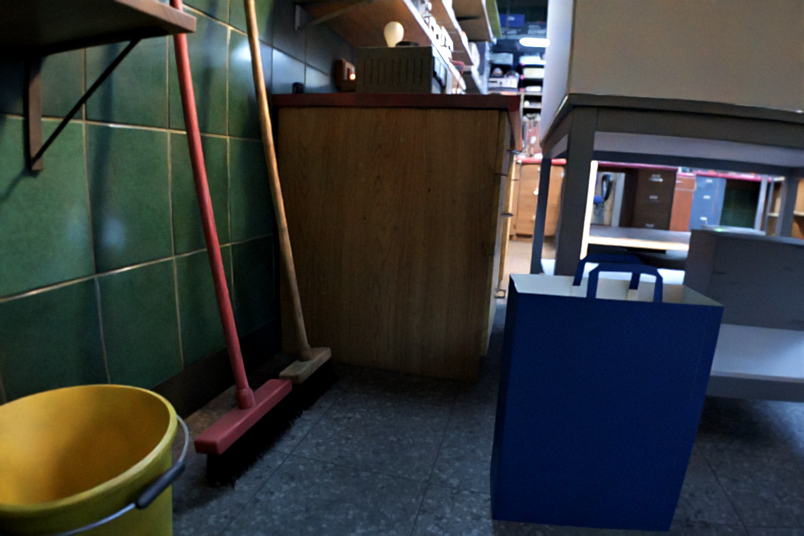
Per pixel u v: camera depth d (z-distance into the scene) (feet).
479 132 3.703
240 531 2.241
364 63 3.832
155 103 2.703
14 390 1.936
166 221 2.929
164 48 2.701
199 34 2.997
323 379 3.921
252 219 3.933
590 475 2.325
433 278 4.050
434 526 2.387
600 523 2.380
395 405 3.682
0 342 1.860
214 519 2.304
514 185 13.576
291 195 4.205
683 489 2.708
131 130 2.547
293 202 4.215
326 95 3.901
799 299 3.587
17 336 1.952
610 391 2.216
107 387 2.018
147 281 2.811
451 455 3.047
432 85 3.771
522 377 2.257
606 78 2.533
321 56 4.880
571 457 2.316
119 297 2.593
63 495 1.921
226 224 3.580
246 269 3.917
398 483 2.733
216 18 3.142
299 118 4.035
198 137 2.560
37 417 1.847
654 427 2.232
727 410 3.745
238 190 3.691
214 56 3.190
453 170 3.815
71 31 1.600
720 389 2.790
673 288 2.534
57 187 2.113
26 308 1.996
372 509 2.494
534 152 19.530
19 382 1.965
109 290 2.514
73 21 1.481
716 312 2.089
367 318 4.283
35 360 2.056
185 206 3.095
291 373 3.378
